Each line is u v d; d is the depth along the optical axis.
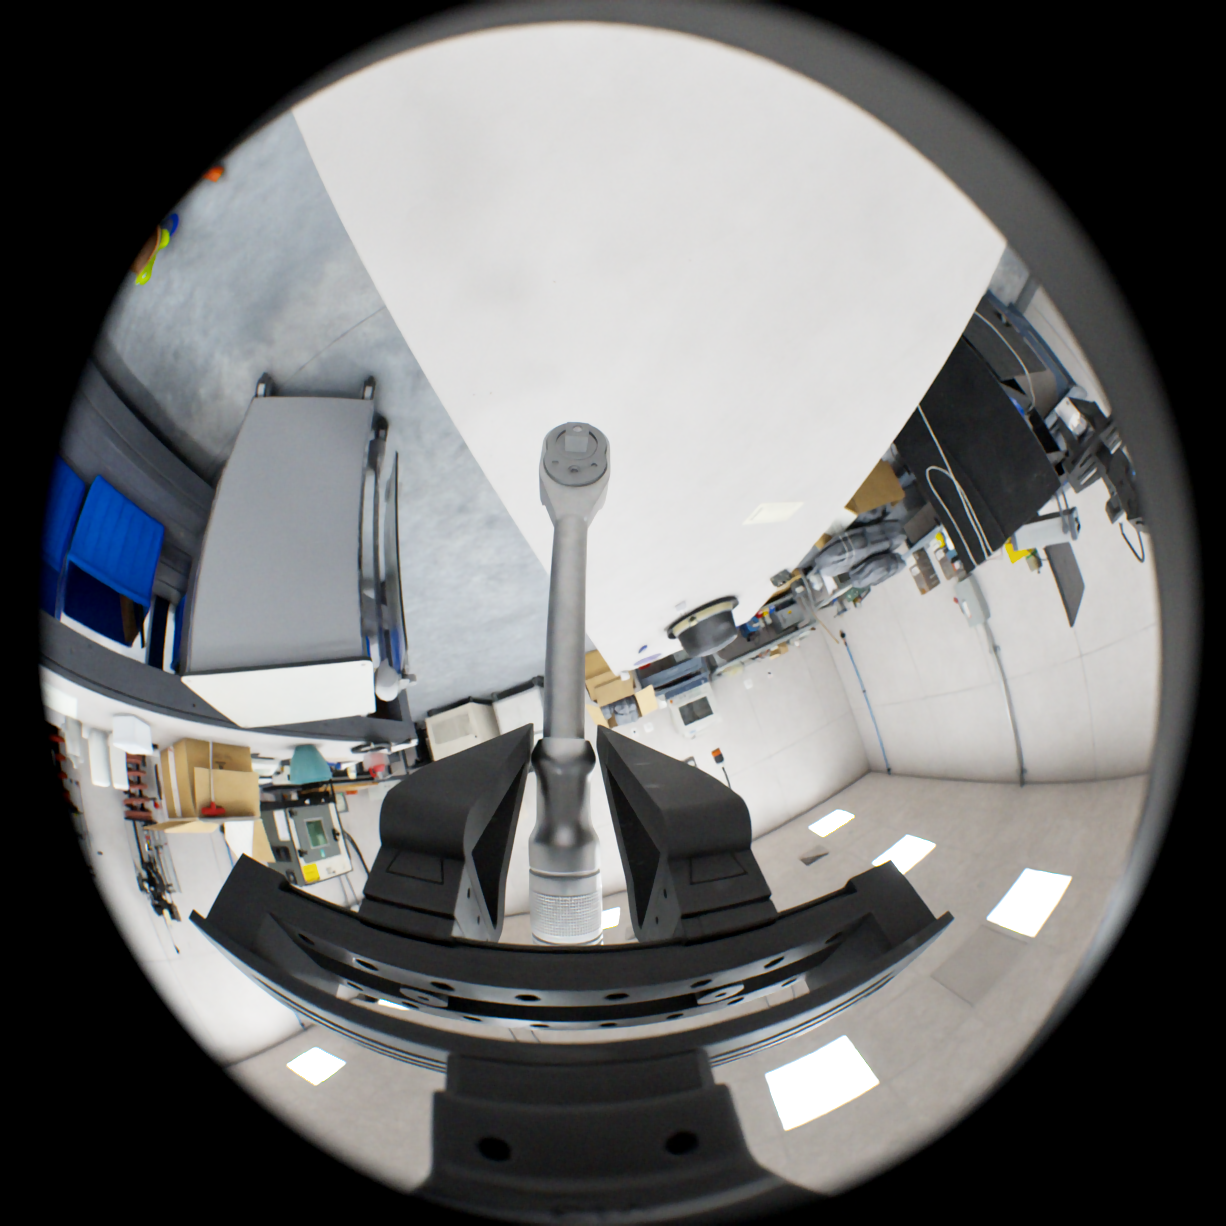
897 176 0.091
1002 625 2.091
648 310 0.225
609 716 4.667
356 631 0.598
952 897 1.437
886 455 2.573
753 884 0.056
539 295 0.188
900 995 0.955
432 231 0.118
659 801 0.072
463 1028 1.840
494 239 0.140
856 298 0.233
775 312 0.247
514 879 5.065
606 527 0.503
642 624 1.038
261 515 0.516
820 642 5.804
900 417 0.458
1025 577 1.717
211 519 0.416
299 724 0.863
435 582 2.025
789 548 0.904
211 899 1.022
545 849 0.104
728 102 0.069
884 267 0.192
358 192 0.070
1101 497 0.712
